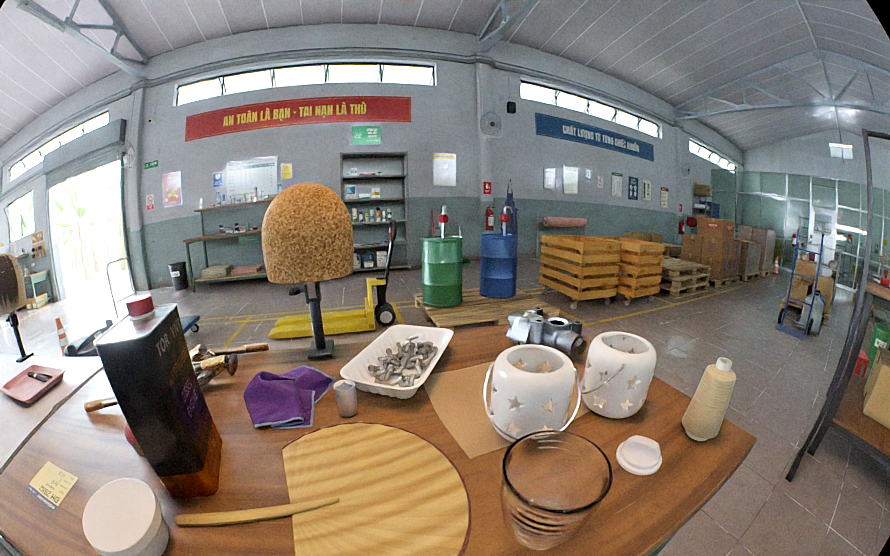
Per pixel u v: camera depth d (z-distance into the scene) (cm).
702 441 26.6
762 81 364.6
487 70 484.7
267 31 368.2
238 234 391.6
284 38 382.7
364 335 247.1
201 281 396.7
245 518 20.0
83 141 276.7
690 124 680.7
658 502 20.6
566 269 301.7
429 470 29.3
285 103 420.2
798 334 170.1
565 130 569.6
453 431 35.9
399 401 42.5
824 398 80.6
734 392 126.1
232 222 445.8
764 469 66.7
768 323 211.6
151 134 352.1
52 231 299.9
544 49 501.8
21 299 29.6
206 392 40.5
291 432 34.4
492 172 539.1
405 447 32.9
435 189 531.1
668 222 728.7
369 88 452.9
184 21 264.2
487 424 37.0
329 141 460.2
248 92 394.7
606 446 30.4
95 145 293.2
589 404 37.1
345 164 478.0
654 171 669.9
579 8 363.6
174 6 221.0
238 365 50.4
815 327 160.7
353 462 30.0
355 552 19.1
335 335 246.5
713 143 736.5
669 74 500.9
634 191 661.9
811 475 45.3
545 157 573.1
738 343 184.2
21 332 161.5
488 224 545.9
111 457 20.9
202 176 408.8
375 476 28.2
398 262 540.6
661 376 161.2
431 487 26.9
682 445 27.2
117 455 21.7
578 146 587.7
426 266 272.1
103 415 27.5
